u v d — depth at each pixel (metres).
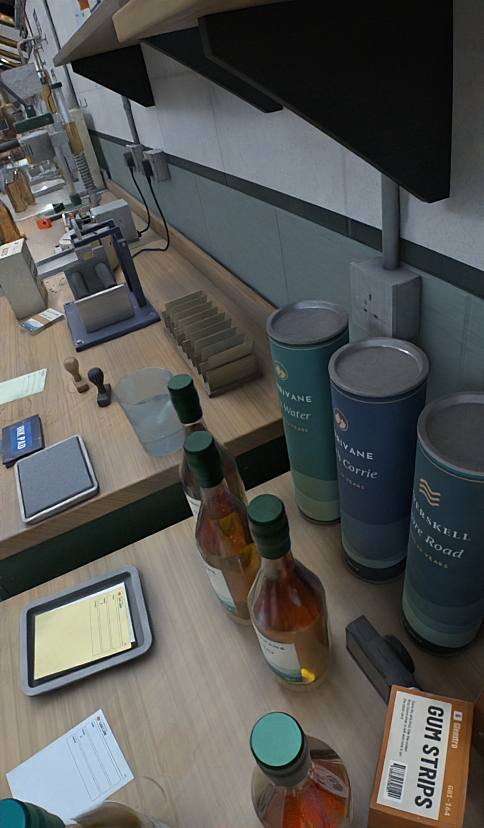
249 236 0.988
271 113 0.694
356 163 0.560
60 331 1.214
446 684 0.504
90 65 1.114
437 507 0.381
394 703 0.383
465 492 0.350
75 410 0.921
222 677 0.561
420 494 0.399
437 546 0.408
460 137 0.403
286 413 0.597
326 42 0.327
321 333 0.524
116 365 1.023
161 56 1.027
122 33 0.340
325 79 0.342
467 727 0.356
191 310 0.962
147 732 0.524
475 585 0.426
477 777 0.428
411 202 0.501
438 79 0.375
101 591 0.668
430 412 0.389
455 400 0.397
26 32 6.363
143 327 1.137
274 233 0.866
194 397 0.532
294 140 0.668
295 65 0.328
